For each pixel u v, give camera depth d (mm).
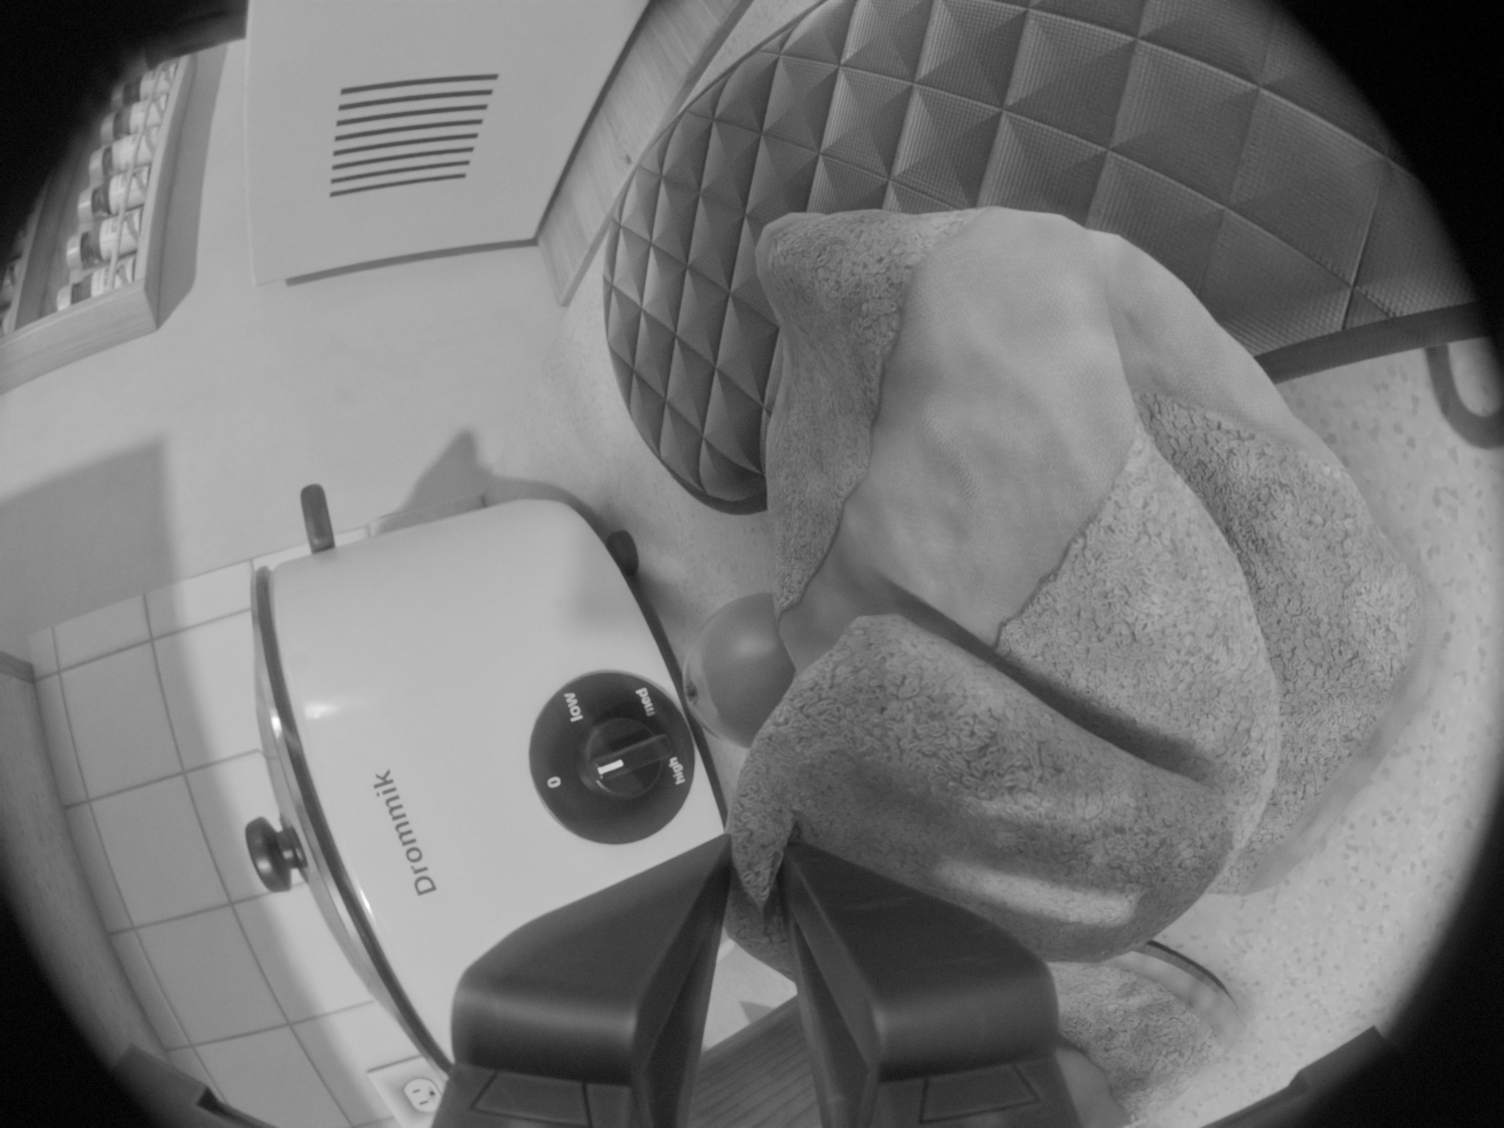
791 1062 199
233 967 398
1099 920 103
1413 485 80
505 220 581
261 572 295
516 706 283
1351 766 95
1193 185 81
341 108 357
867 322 116
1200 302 90
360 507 553
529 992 63
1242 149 71
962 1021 59
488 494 566
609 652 308
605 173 512
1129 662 105
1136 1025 143
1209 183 79
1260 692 92
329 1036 419
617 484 349
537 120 466
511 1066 59
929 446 119
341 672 261
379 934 234
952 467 116
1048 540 106
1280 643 100
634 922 85
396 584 295
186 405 489
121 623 421
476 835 260
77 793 365
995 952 68
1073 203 101
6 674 310
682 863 114
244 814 442
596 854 282
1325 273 69
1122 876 98
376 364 584
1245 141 70
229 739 451
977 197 117
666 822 296
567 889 274
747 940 128
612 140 490
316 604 277
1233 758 96
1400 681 81
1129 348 96
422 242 558
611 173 504
